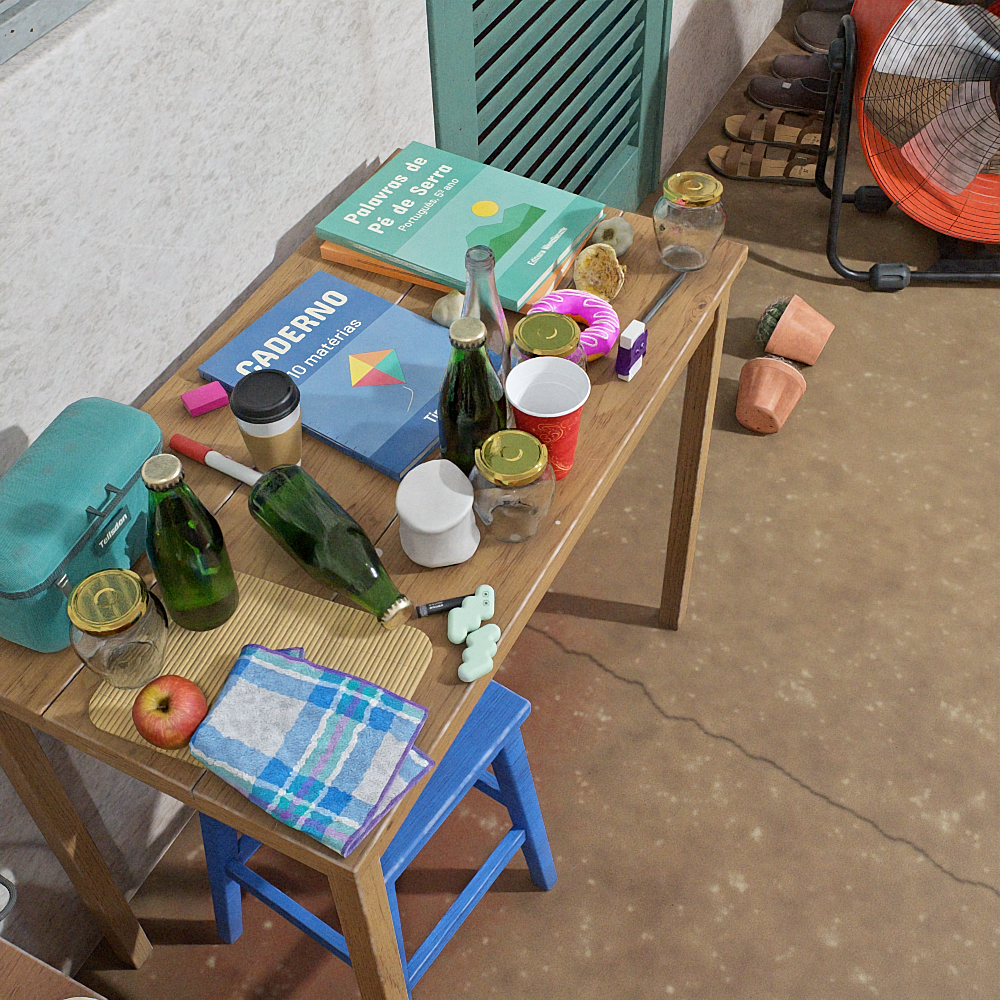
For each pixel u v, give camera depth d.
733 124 2.952
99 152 1.219
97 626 1.054
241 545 1.238
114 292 1.308
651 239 1.538
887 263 2.549
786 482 2.244
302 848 1.031
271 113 1.448
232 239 1.463
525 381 1.248
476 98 1.948
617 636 2.037
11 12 1.103
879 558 2.127
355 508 1.266
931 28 2.320
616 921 1.727
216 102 1.353
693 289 1.474
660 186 2.830
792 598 2.078
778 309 2.400
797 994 1.656
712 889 1.754
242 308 1.471
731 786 1.857
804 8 3.340
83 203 1.223
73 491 1.116
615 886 1.760
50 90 1.135
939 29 2.321
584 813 1.835
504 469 1.164
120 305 1.323
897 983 1.661
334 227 1.517
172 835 1.812
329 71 1.524
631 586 2.102
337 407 1.342
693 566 2.126
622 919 1.729
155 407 1.367
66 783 1.527
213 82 1.337
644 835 1.810
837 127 2.855
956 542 2.146
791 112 3.015
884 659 1.995
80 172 1.205
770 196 2.797
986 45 2.334
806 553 2.138
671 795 1.850
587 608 2.074
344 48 1.537
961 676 1.971
